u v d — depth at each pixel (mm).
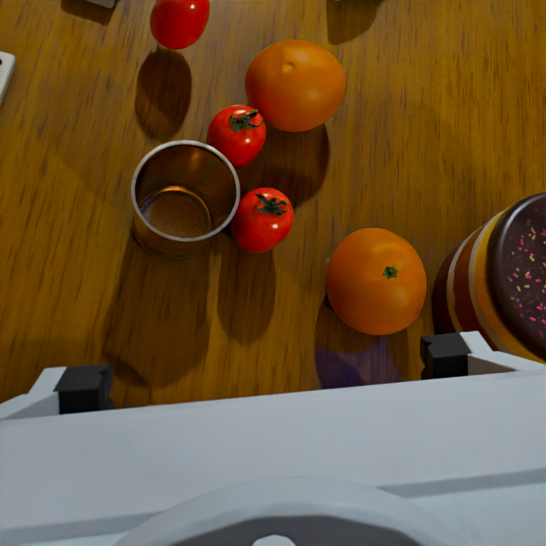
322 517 98
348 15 513
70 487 128
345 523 98
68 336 381
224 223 377
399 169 478
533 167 510
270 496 99
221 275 417
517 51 546
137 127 435
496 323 389
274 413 150
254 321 412
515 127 519
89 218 407
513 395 155
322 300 429
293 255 434
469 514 123
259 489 101
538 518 121
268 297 420
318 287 431
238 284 417
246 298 416
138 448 139
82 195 410
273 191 400
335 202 455
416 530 100
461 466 131
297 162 458
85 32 448
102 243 404
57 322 382
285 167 454
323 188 456
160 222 416
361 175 468
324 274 435
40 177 407
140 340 390
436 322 441
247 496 99
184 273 411
